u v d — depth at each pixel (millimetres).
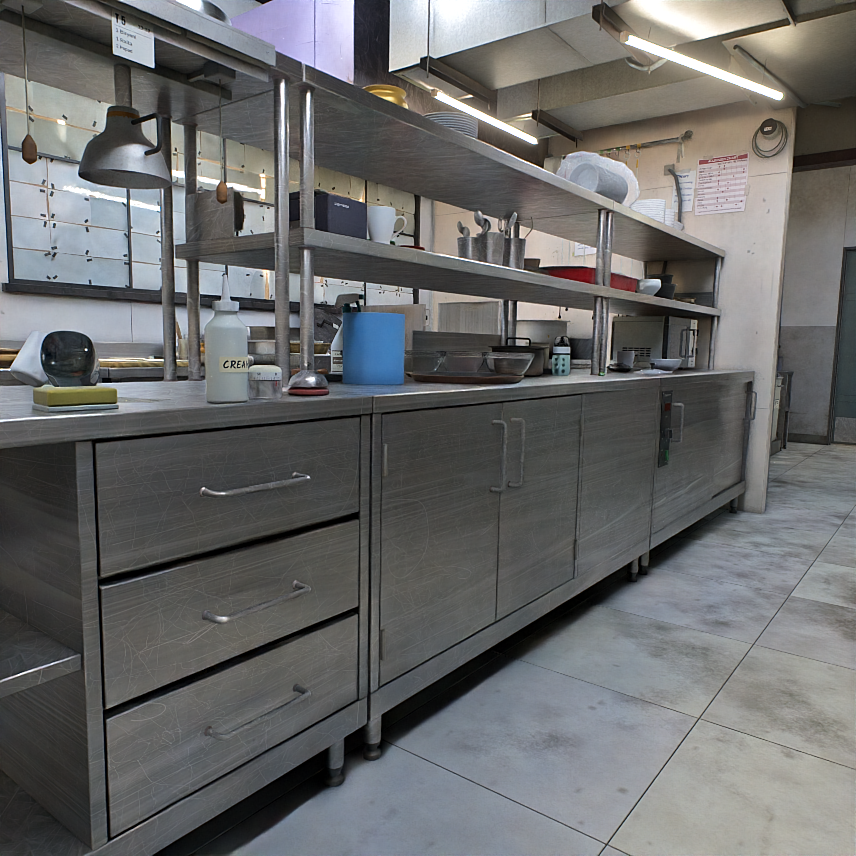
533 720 1803
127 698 1072
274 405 1247
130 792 1091
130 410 1041
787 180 3940
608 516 2538
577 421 2260
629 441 2635
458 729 1754
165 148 1754
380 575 1536
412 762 1611
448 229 5369
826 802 1494
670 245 3737
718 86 3450
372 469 1481
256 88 1555
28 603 1114
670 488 3080
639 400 2680
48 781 1124
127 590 1057
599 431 2405
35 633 1083
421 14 3131
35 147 1153
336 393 1495
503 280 2269
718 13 2645
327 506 1382
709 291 4244
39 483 1054
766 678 2060
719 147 4143
